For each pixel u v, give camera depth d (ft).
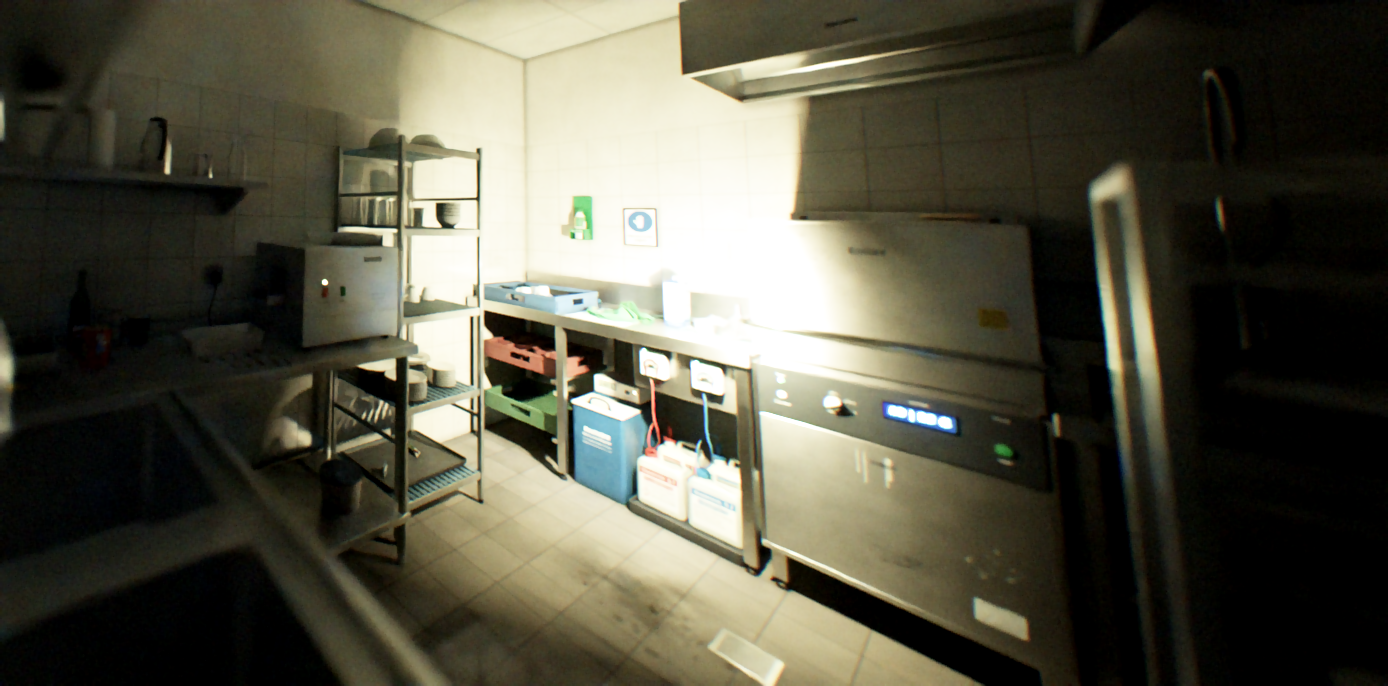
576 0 8.478
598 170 9.982
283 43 7.759
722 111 8.272
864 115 6.867
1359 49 4.334
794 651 4.907
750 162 7.906
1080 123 5.455
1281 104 4.588
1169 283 1.693
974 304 4.691
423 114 9.532
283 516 2.481
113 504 3.812
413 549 6.247
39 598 1.981
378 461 7.430
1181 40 5.009
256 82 7.435
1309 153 4.473
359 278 6.163
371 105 8.761
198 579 2.235
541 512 7.130
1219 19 4.855
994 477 4.531
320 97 8.116
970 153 6.075
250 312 7.144
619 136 9.677
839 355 5.428
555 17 9.205
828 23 5.345
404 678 1.659
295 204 7.705
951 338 4.791
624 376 8.525
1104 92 5.347
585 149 10.244
